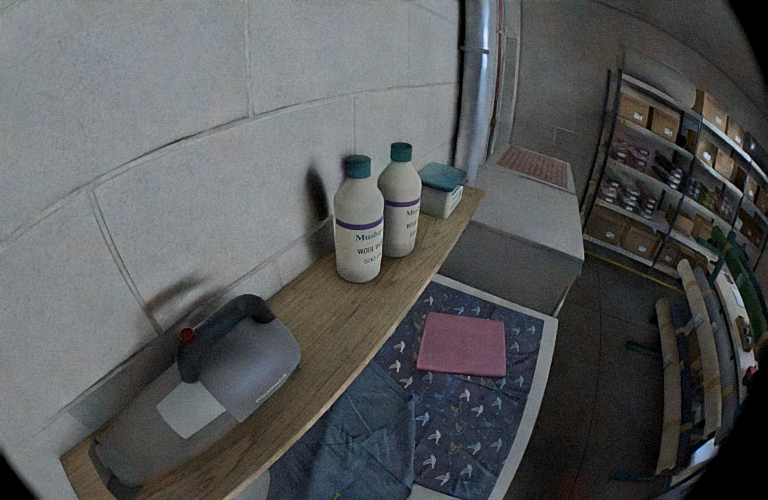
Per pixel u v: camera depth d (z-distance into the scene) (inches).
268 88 13.76
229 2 9.63
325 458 19.59
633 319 64.15
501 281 39.64
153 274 11.15
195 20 8.79
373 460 19.79
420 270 21.27
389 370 29.07
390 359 30.34
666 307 43.61
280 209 17.58
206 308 14.50
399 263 21.99
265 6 11.28
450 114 38.81
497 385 25.98
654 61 51.80
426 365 28.53
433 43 27.87
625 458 25.27
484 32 31.24
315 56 15.53
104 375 8.71
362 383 27.53
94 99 6.56
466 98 37.39
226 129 12.60
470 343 30.60
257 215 16.12
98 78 6.35
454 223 26.74
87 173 7.27
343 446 20.90
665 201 80.86
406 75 25.15
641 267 86.32
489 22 30.63
